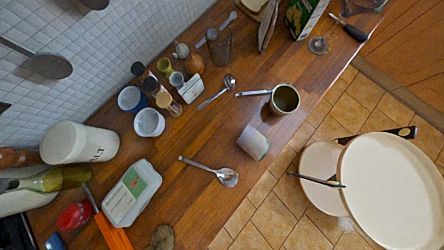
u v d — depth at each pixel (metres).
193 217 0.387
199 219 0.385
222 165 0.417
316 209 1.156
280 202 1.184
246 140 0.364
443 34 0.902
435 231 0.641
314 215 1.146
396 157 0.731
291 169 1.244
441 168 1.178
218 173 0.403
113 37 0.387
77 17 0.311
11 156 0.302
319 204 1.054
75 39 0.332
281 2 0.563
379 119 1.310
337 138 1.208
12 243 0.375
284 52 0.503
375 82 1.397
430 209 0.666
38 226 0.403
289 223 1.142
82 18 0.318
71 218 0.359
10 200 0.327
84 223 0.392
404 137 0.722
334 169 1.109
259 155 0.358
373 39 1.172
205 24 0.557
